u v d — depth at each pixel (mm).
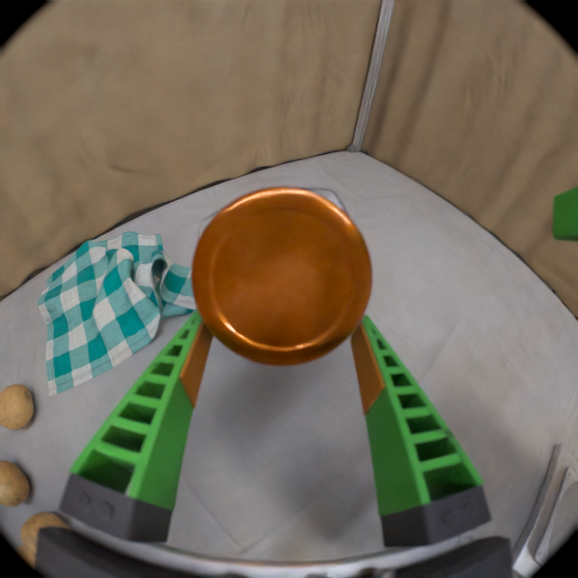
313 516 143
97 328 212
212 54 237
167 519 50
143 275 250
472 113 323
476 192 411
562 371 224
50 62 110
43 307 207
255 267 78
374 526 136
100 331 211
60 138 184
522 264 374
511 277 341
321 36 289
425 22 254
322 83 380
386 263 320
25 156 162
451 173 434
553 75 145
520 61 178
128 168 288
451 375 225
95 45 135
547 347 252
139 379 70
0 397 119
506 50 185
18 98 109
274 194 73
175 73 230
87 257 255
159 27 164
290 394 208
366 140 562
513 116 259
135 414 65
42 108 141
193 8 167
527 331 268
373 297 282
